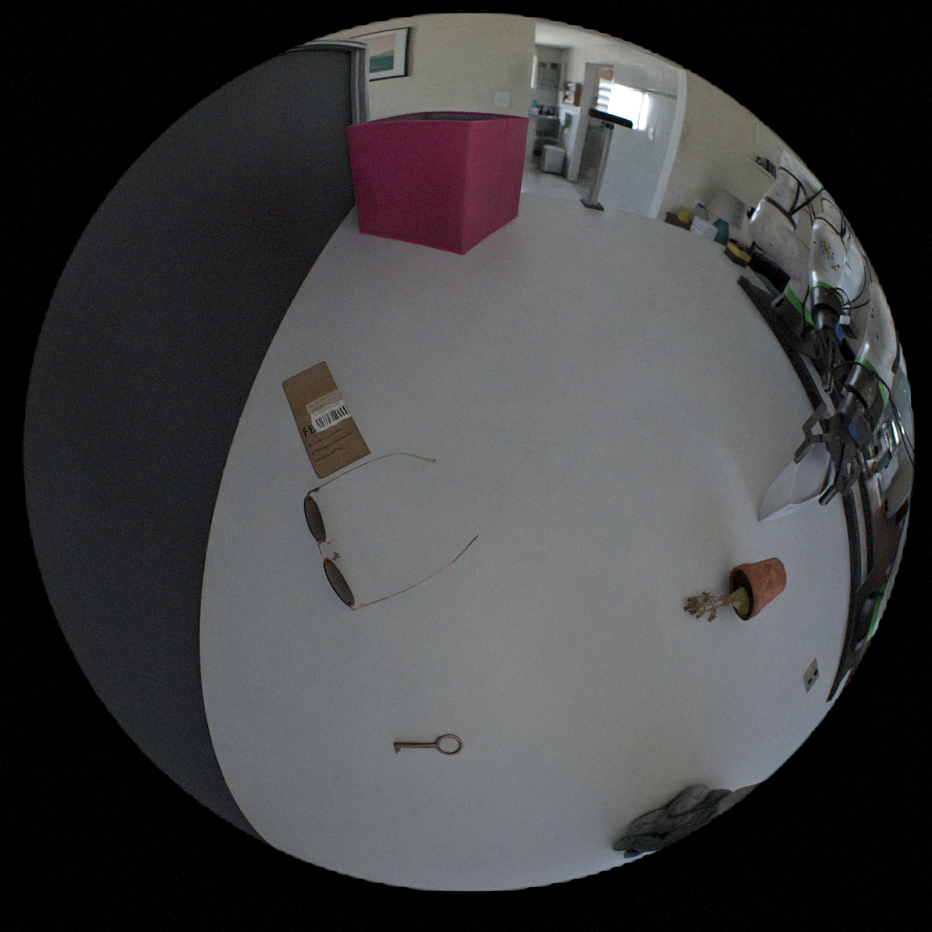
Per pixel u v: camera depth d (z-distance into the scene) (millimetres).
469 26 401
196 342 284
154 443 231
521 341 468
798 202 297
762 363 502
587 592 313
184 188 164
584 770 215
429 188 472
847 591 265
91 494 137
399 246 595
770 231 431
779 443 410
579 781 208
